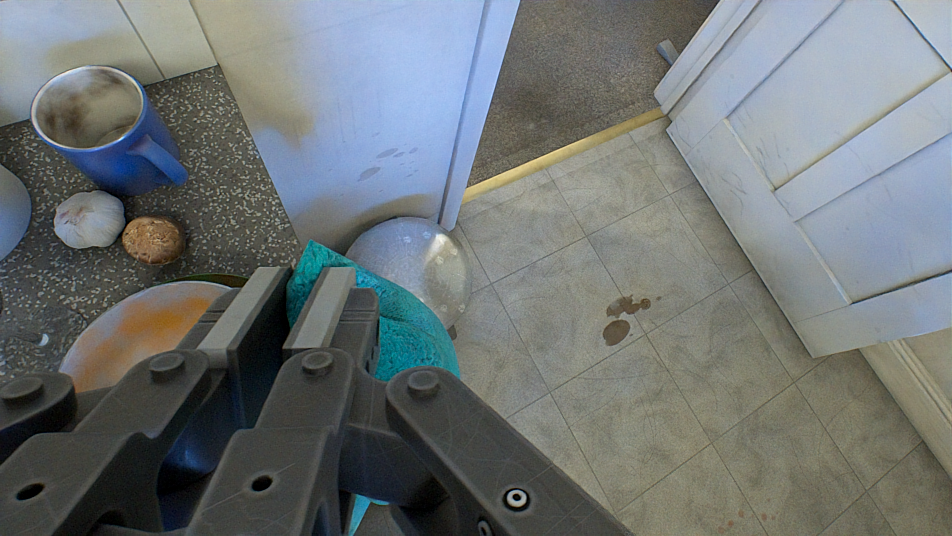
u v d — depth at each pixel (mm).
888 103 1166
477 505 74
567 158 1704
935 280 1198
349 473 96
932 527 1483
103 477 69
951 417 1475
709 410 1486
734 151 1578
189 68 579
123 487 73
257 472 70
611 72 1870
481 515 74
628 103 1833
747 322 1610
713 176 1690
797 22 1266
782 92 1385
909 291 1260
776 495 1434
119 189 506
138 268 502
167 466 95
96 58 513
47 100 458
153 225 488
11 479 67
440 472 81
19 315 469
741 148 1551
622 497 1359
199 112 571
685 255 1655
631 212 1675
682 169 1773
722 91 1537
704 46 1595
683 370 1515
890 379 1590
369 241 1098
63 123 482
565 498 75
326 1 606
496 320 1467
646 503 1364
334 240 1212
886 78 1152
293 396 91
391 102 847
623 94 1843
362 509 440
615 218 1656
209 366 98
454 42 794
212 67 593
